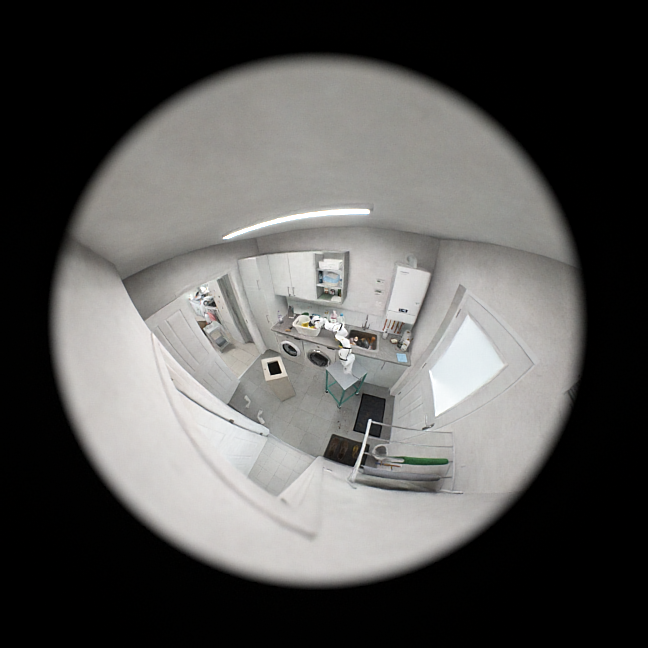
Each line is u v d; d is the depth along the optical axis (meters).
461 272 0.686
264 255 1.732
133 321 0.212
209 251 1.317
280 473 1.022
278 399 2.008
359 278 1.750
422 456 0.522
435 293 1.164
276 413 1.793
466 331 0.680
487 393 0.328
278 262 1.761
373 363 1.772
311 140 0.088
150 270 0.688
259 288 1.862
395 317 1.536
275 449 1.309
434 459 0.304
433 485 0.252
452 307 0.850
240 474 0.109
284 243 1.874
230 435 0.801
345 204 0.451
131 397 0.058
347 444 1.323
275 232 1.681
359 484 0.344
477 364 0.490
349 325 2.253
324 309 2.304
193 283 1.230
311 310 2.427
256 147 0.085
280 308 2.425
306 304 2.406
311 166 0.165
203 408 0.617
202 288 4.281
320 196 0.362
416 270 1.126
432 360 1.123
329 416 1.754
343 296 1.737
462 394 0.541
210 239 0.835
